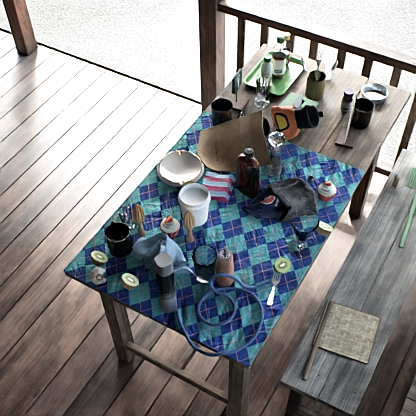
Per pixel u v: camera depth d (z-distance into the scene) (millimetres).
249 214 2283
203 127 2572
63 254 3100
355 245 2558
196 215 2194
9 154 3540
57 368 2720
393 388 2633
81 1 4487
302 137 2527
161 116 3710
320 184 2315
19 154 3538
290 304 2899
